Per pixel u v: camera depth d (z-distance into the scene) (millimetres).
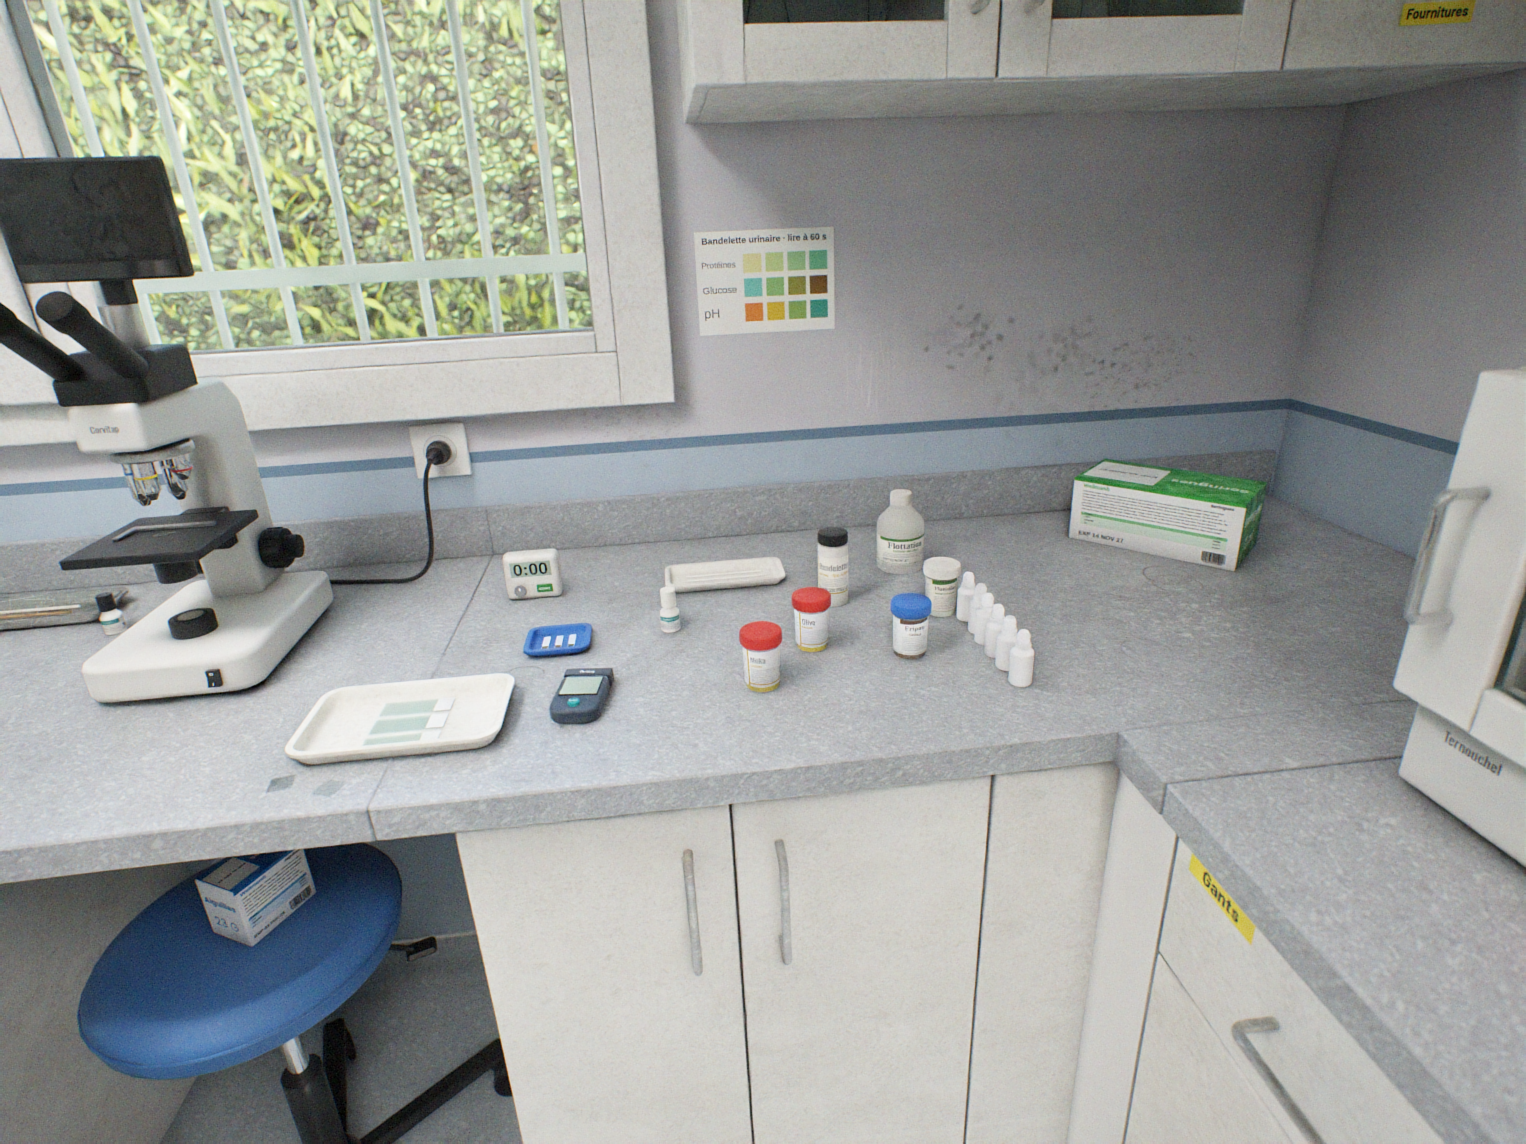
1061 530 1340
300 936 1021
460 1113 1392
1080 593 1115
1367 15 908
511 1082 918
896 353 1316
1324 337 1339
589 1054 917
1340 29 910
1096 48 887
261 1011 931
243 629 984
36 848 723
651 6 1107
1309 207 1310
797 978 913
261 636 967
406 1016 1570
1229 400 1413
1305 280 1352
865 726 842
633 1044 919
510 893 825
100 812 759
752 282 1250
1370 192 1233
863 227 1242
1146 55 895
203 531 943
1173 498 1185
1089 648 974
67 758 843
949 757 804
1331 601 1063
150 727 891
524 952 854
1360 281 1262
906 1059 981
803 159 1198
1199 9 1018
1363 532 1294
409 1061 1484
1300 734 798
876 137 1199
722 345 1280
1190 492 1182
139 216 858
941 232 1258
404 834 763
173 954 1003
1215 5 989
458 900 1594
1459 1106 472
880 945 910
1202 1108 758
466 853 802
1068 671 927
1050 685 901
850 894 878
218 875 1005
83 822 746
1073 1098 1037
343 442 1263
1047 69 890
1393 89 1111
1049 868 899
